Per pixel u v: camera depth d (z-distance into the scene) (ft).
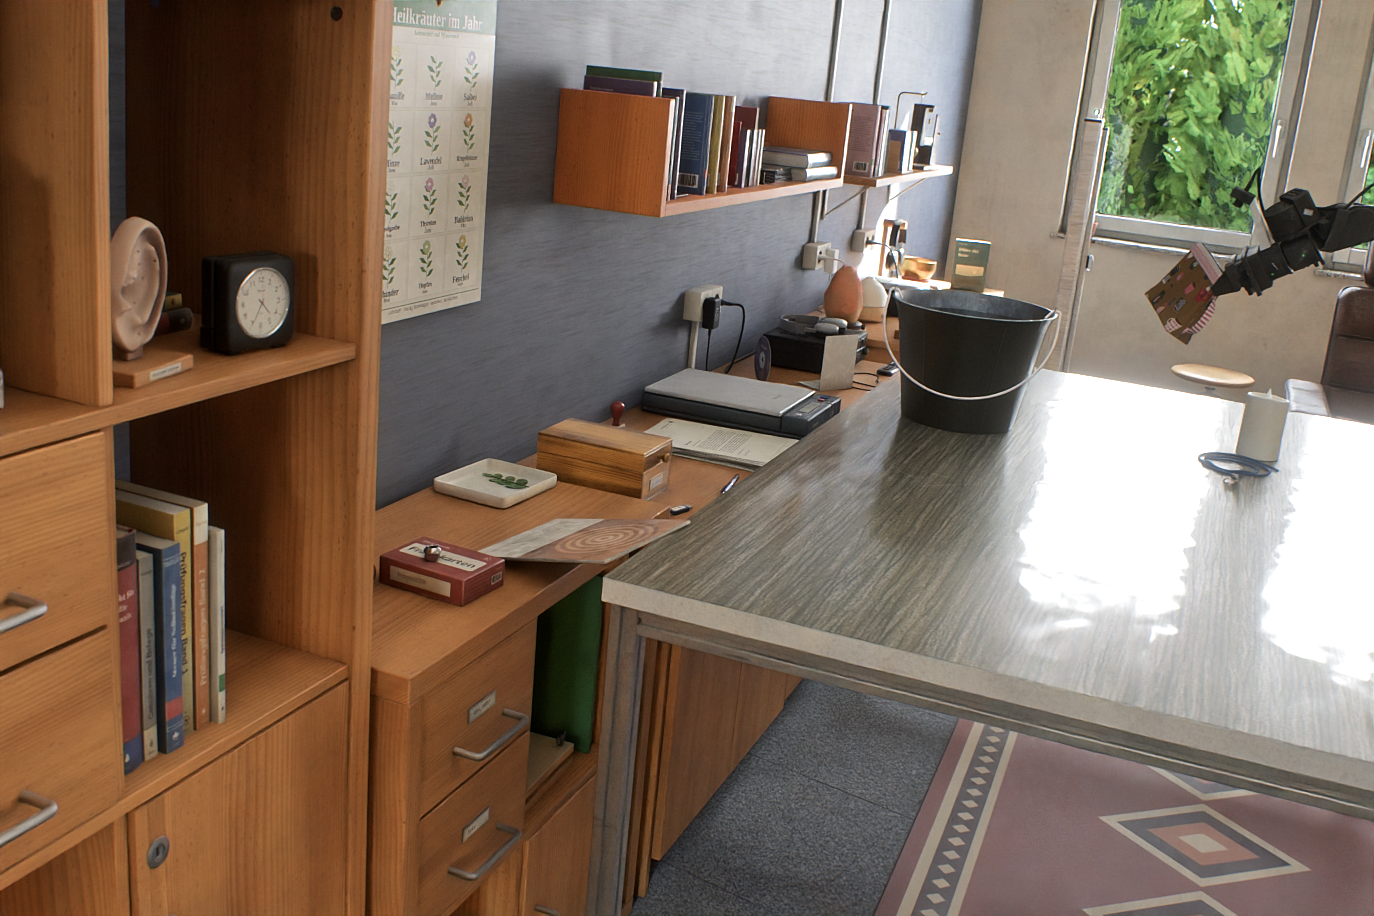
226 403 5.049
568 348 8.938
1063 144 19.295
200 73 4.766
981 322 8.388
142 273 4.042
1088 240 17.864
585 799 7.243
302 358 4.488
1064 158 19.333
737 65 10.797
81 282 3.636
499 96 7.517
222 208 4.858
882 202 16.000
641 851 8.360
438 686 5.493
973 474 7.824
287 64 4.618
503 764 6.206
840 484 7.391
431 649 5.504
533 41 7.745
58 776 3.780
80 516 3.682
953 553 6.472
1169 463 8.480
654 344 10.298
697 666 8.326
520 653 6.153
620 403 9.300
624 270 9.529
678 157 8.399
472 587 5.980
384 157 4.662
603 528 6.607
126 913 4.195
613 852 6.112
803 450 7.983
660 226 9.973
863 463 7.833
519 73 7.669
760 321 12.573
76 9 3.440
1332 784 4.818
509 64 7.549
